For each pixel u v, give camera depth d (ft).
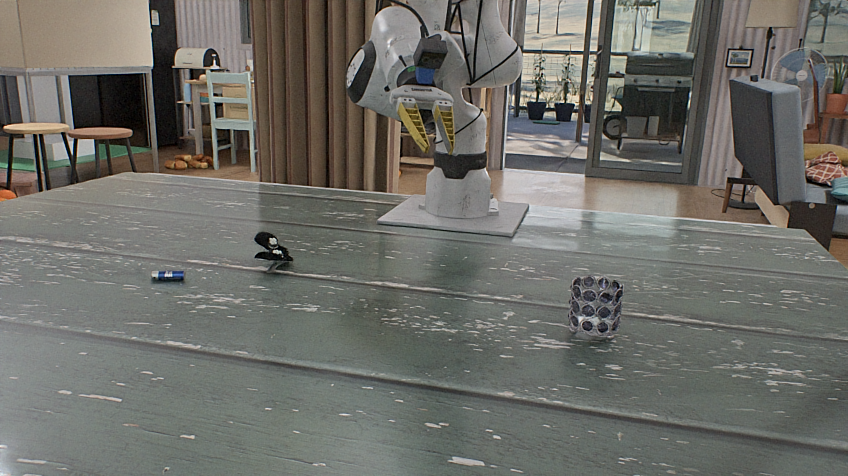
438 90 3.630
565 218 5.222
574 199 17.975
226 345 2.859
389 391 2.517
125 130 12.316
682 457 2.166
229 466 2.047
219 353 2.784
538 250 4.359
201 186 5.967
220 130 24.215
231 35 23.670
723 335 3.121
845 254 11.351
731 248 4.541
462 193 4.979
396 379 2.610
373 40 3.959
